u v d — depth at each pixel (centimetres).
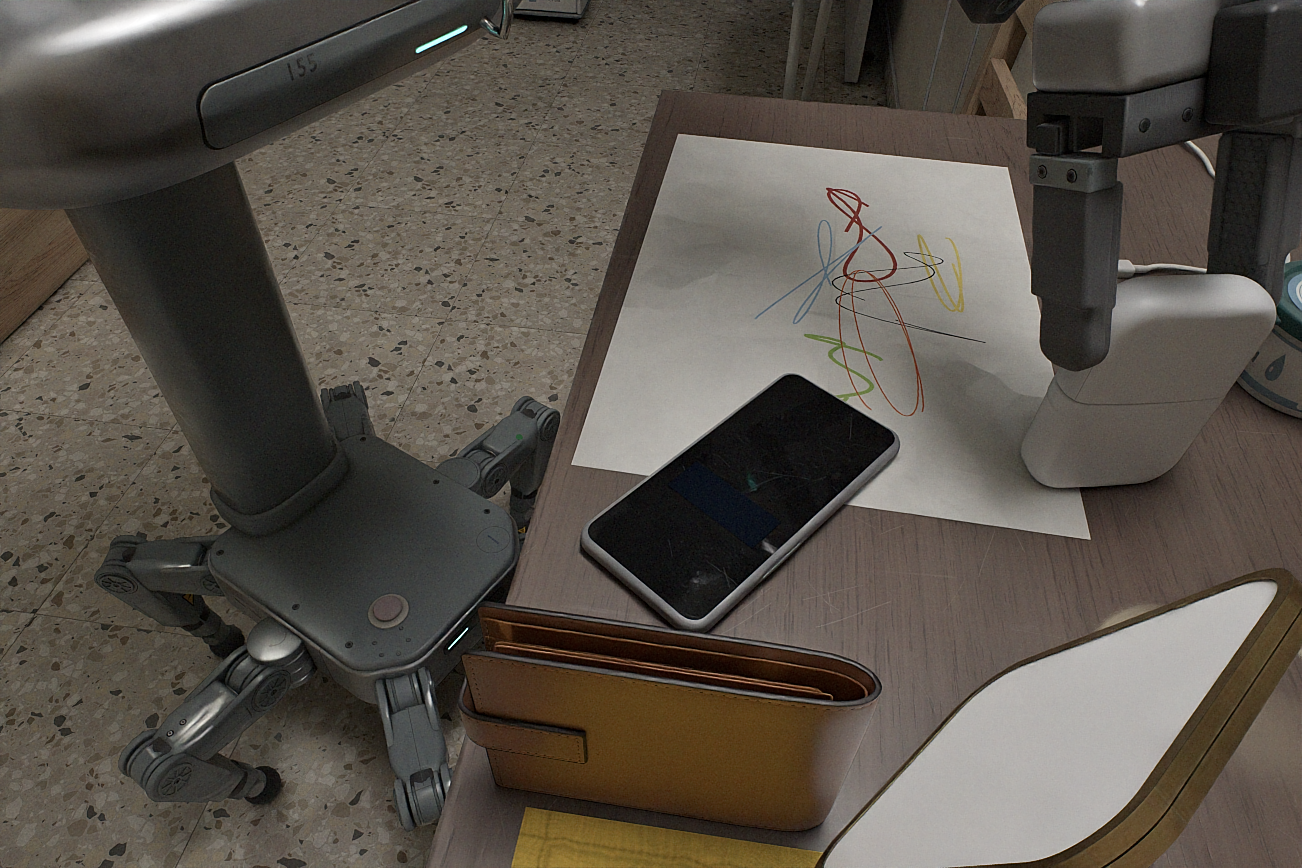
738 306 49.7
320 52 51.5
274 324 97.6
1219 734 18.2
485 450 127.3
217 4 46.1
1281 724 32.6
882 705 32.8
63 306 185.0
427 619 102.9
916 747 31.7
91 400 165.3
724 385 45.0
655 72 272.2
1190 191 59.8
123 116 44.5
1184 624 23.8
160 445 157.6
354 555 109.1
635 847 28.9
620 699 24.2
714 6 311.9
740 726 24.2
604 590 36.1
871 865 24.6
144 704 123.0
